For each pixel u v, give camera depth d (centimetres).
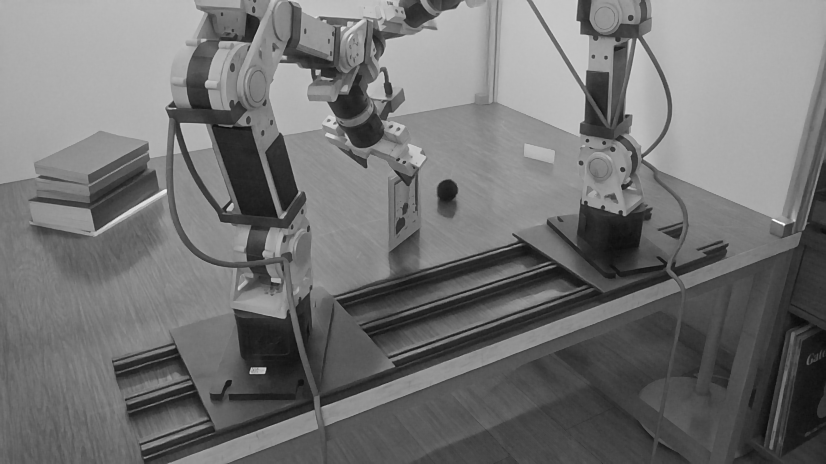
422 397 96.6
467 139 175.1
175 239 126.1
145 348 93.6
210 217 134.3
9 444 80.5
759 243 126.0
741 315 213.8
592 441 194.3
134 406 84.3
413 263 118.8
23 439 81.3
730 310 216.9
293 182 82.7
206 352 91.9
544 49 181.2
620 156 109.5
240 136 75.8
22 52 141.3
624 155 109.5
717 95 139.9
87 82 149.4
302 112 177.3
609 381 183.3
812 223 143.2
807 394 160.4
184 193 144.4
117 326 101.7
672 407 200.7
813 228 146.0
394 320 100.4
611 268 110.3
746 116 135.4
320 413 80.5
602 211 113.7
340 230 129.7
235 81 69.3
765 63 129.6
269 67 73.6
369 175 153.7
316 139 174.5
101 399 87.5
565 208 138.9
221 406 82.6
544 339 103.8
